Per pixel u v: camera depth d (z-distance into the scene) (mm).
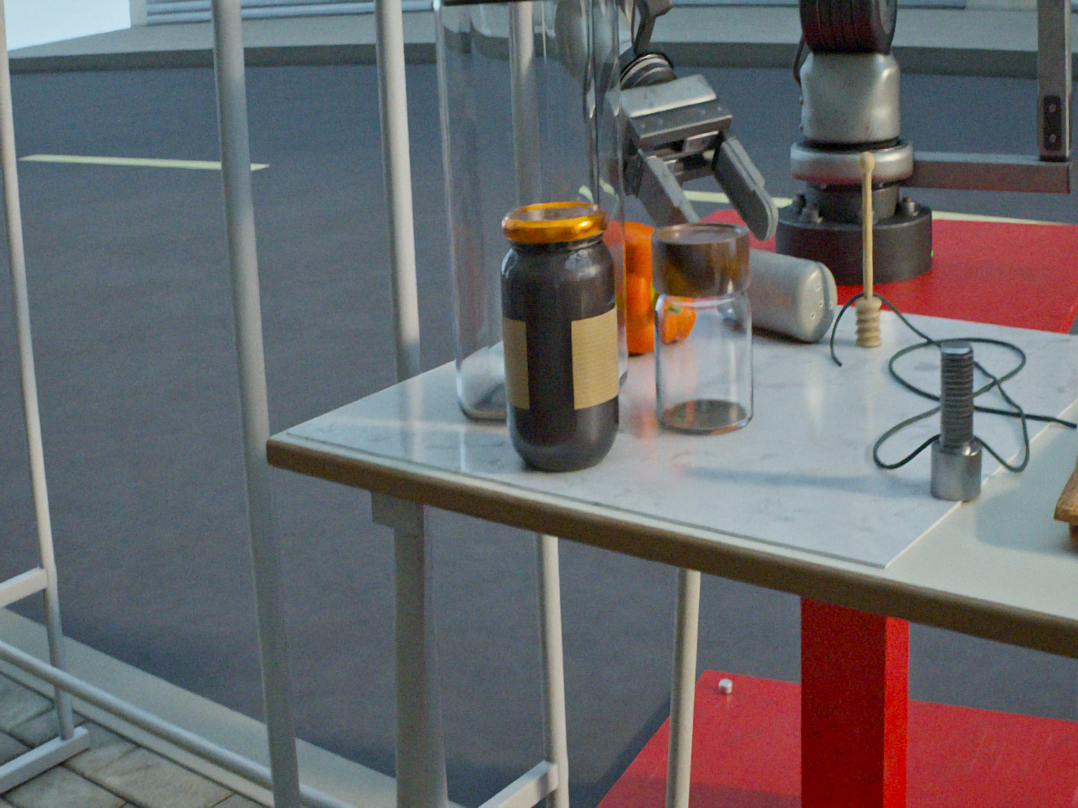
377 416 1098
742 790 1881
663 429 1026
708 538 856
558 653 1483
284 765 1217
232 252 1145
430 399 1126
